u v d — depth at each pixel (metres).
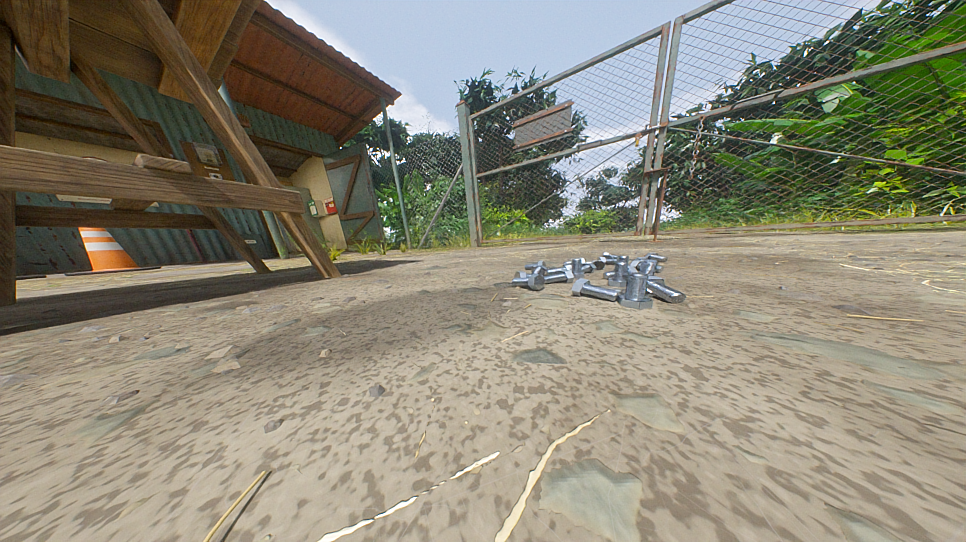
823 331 0.152
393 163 2.698
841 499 0.060
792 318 0.176
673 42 1.240
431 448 0.081
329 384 0.123
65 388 0.133
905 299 0.204
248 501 0.067
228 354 0.166
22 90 1.547
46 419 0.107
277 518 0.062
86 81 0.495
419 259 1.067
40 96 1.596
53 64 0.458
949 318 0.161
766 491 0.063
